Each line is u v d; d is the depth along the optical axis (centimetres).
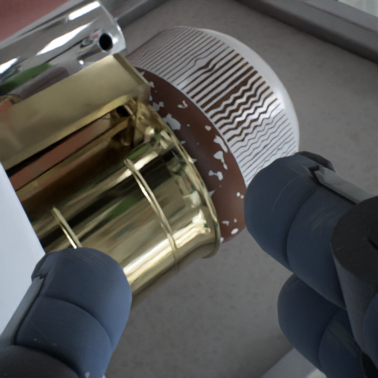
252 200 10.6
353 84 65.6
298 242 9.7
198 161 36.8
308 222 9.6
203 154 36.7
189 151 36.7
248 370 46.6
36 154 32.5
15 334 11.0
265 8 76.7
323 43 71.1
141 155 35.8
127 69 30.9
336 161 58.8
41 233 33.6
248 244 54.3
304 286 11.6
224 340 48.6
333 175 10.3
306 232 9.6
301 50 71.0
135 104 32.5
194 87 37.5
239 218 39.0
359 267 8.4
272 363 46.6
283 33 73.8
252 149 37.9
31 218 33.5
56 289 11.5
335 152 59.6
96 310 11.5
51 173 32.0
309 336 11.2
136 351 49.4
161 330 50.2
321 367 11.3
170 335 49.8
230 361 47.3
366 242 8.7
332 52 69.7
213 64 38.6
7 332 11.3
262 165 38.6
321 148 60.3
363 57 68.1
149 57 39.6
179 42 40.0
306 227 9.6
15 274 14.6
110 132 33.0
